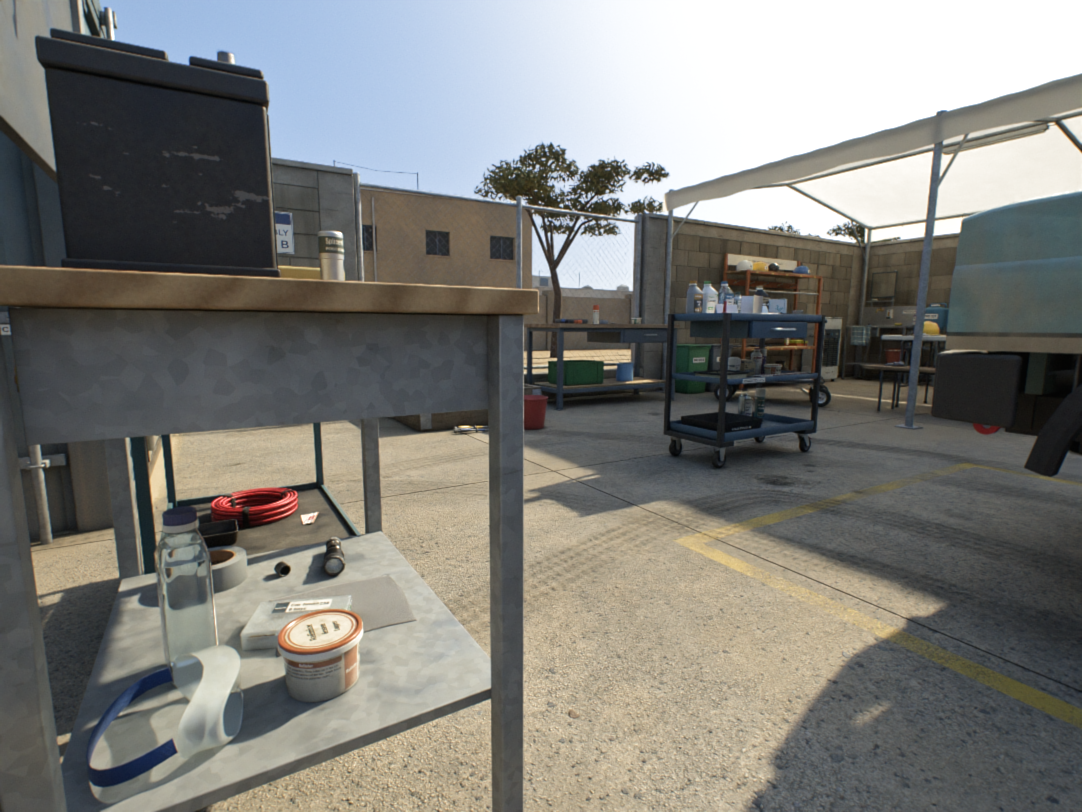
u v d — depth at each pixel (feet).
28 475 6.818
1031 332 4.523
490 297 2.090
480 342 2.253
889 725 3.728
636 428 14.656
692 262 23.463
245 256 1.775
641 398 20.860
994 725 3.733
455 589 5.630
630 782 3.252
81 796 1.913
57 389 1.585
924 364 27.750
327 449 11.993
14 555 1.495
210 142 1.690
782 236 26.256
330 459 11.095
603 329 18.331
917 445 12.681
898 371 17.415
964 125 13.307
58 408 1.592
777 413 17.344
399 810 3.056
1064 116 17.101
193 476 9.800
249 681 2.535
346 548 4.058
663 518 7.753
